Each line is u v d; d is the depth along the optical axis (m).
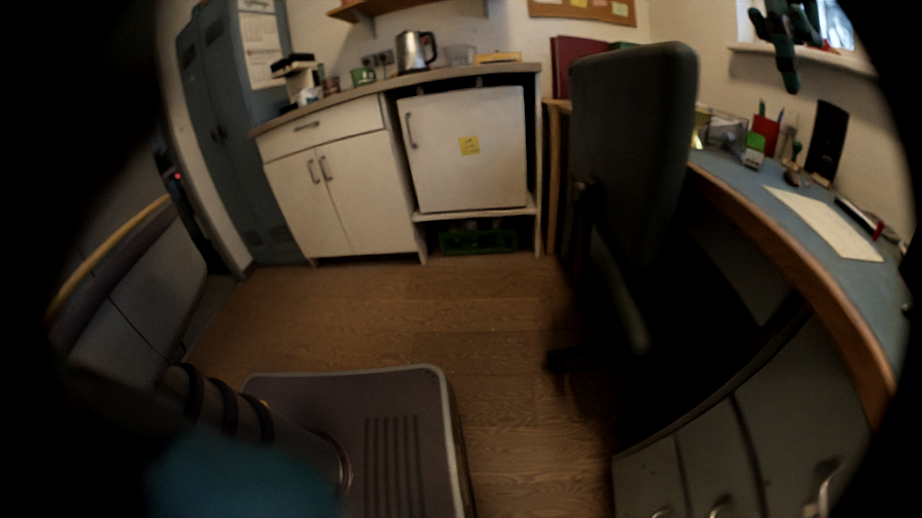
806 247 0.094
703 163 0.241
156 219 0.102
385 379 0.542
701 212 0.246
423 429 0.442
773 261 0.126
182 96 0.691
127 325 0.059
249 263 1.450
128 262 0.067
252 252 1.431
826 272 0.072
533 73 0.769
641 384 0.688
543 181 1.555
